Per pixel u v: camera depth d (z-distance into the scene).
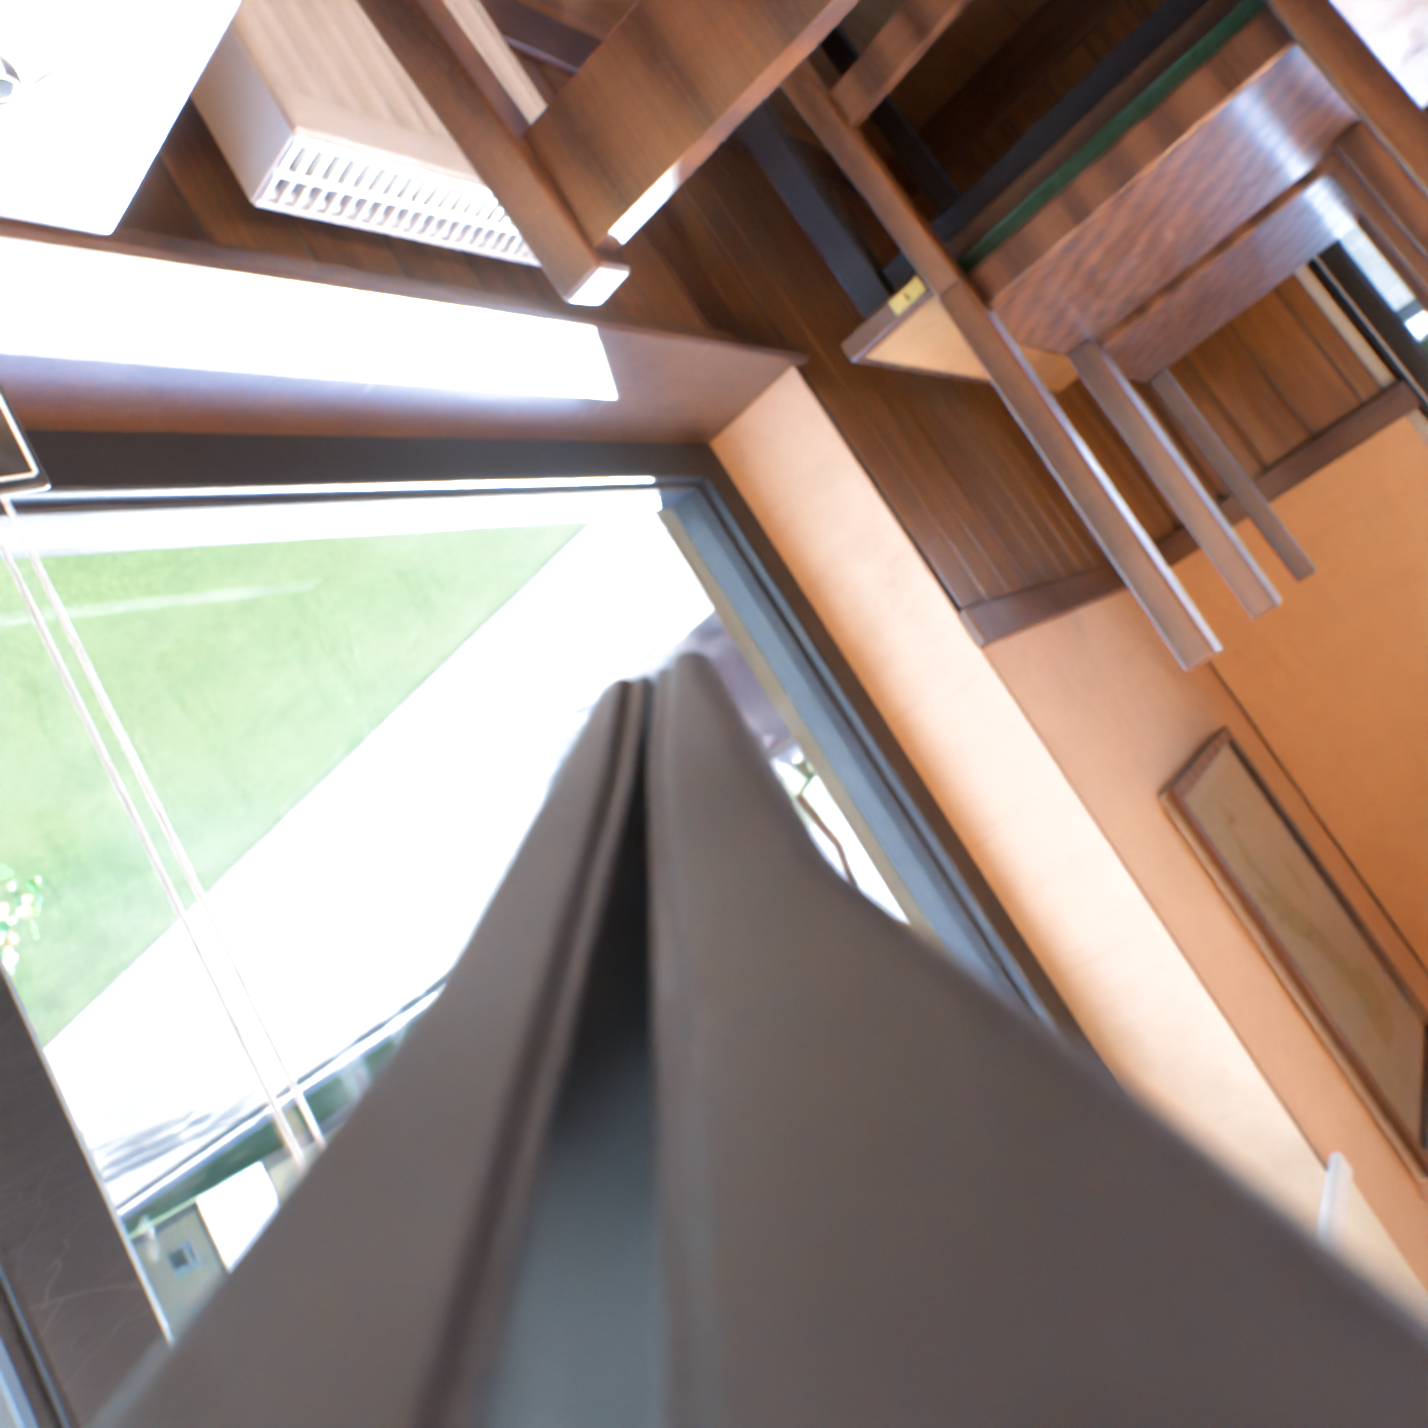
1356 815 2.142
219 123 0.821
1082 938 1.419
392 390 1.049
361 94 0.881
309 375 0.961
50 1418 0.557
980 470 1.868
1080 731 1.547
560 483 1.301
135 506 0.886
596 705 0.064
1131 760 1.626
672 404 1.415
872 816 1.488
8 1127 0.598
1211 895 1.555
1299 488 2.112
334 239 0.947
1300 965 1.602
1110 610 1.965
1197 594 2.235
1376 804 2.122
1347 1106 1.483
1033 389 1.051
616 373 1.260
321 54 0.861
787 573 1.553
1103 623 1.895
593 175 0.563
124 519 0.889
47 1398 0.560
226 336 0.862
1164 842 1.540
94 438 0.872
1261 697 2.200
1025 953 1.442
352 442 1.077
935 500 1.635
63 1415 0.554
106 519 0.876
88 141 0.490
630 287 1.303
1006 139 2.296
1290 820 1.932
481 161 0.581
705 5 0.527
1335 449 2.051
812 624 1.523
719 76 0.527
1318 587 2.119
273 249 0.883
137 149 0.508
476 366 1.091
